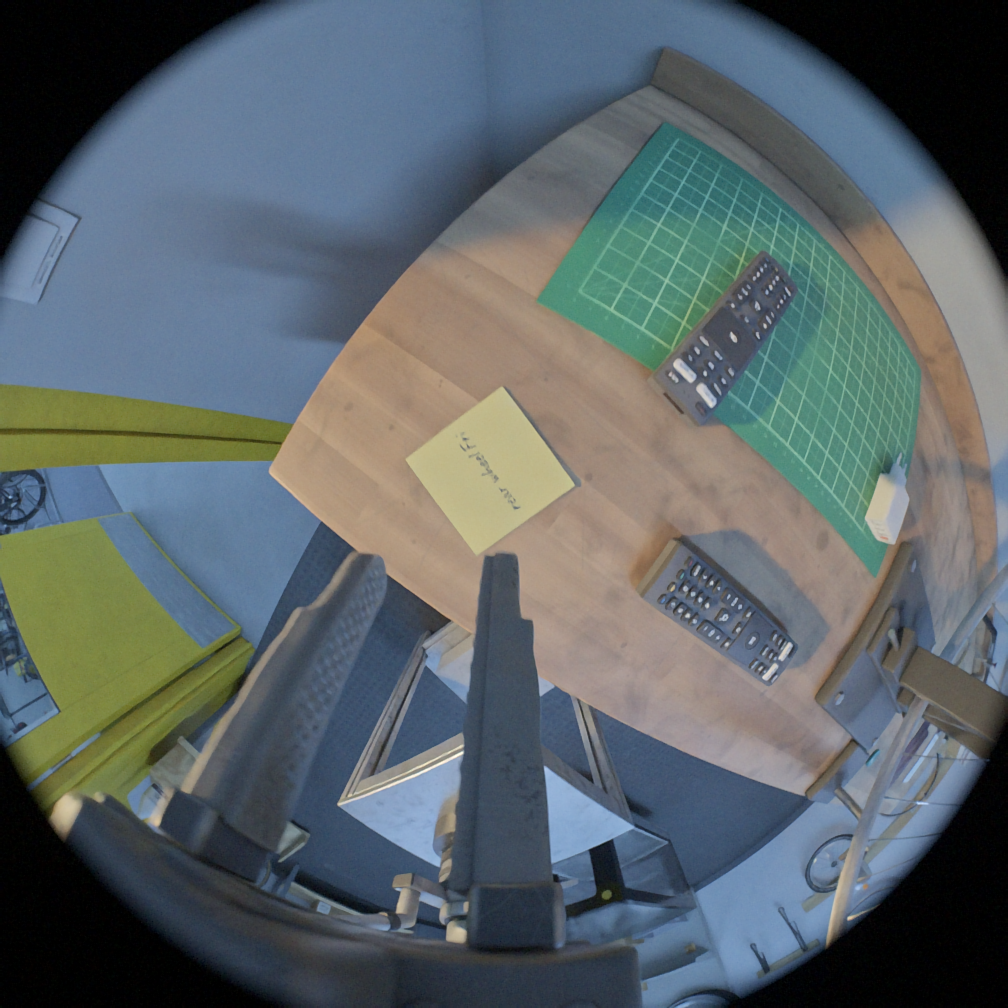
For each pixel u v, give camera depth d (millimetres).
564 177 205
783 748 254
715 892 1219
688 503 229
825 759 259
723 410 219
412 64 189
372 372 225
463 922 221
